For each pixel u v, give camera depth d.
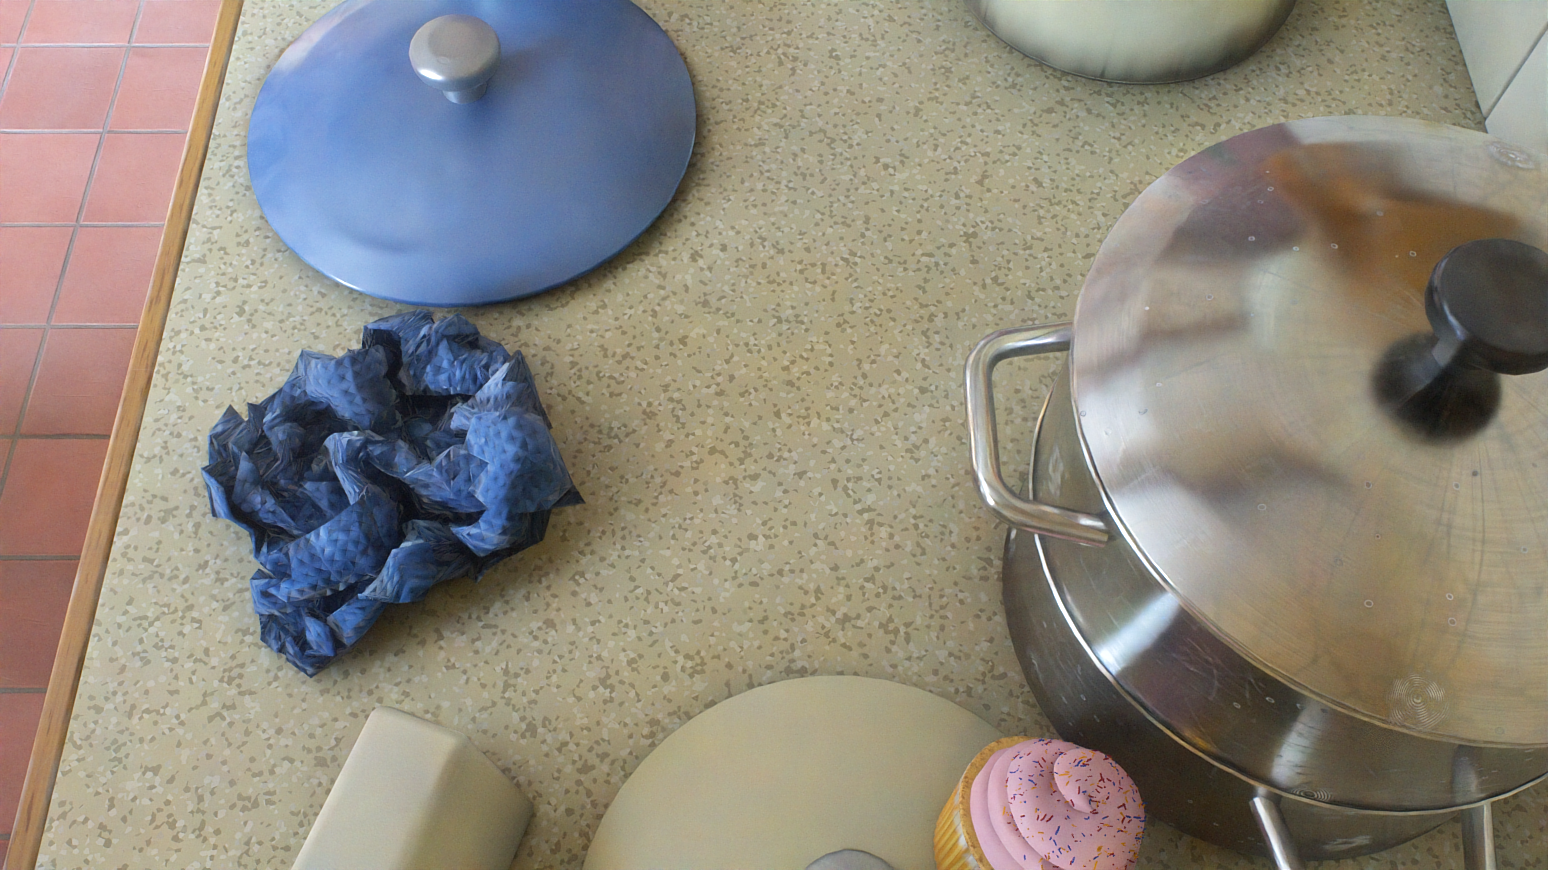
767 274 0.614
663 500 0.561
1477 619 0.352
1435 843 0.497
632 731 0.516
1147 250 0.413
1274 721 0.385
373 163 0.609
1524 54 0.622
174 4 1.937
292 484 0.536
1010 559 0.521
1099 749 0.484
